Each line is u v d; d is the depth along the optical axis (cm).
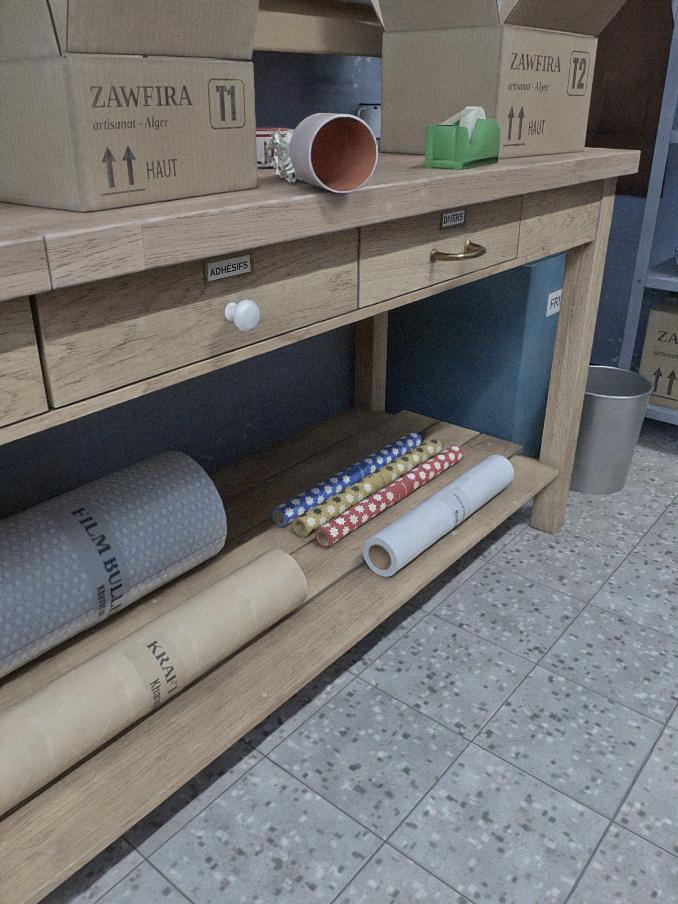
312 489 159.4
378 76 186.5
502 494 165.8
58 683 97.7
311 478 172.8
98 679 98.7
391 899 100.9
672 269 219.8
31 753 89.9
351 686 138.2
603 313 268.0
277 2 127.0
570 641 149.4
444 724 129.9
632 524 189.9
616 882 102.7
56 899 100.6
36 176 70.1
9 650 105.5
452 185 99.9
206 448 177.3
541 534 185.8
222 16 72.8
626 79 233.0
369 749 124.8
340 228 84.6
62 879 85.0
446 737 127.1
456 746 125.3
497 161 116.9
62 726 93.1
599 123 243.5
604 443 195.6
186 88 72.9
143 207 71.0
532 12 115.8
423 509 144.4
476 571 172.0
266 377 186.6
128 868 105.0
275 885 102.8
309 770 120.9
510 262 127.0
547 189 122.4
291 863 105.9
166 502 125.5
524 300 183.1
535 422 208.7
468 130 110.6
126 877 103.7
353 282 95.1
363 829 110.9
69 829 89.7
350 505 157.7
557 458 176.9
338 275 92.4
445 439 192.1
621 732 127.7
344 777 119.6
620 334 266.6
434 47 123.5
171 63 70.7
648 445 232.6
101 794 94.4
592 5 124.3
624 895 100.9
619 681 138.9
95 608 115.8
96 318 67.4
